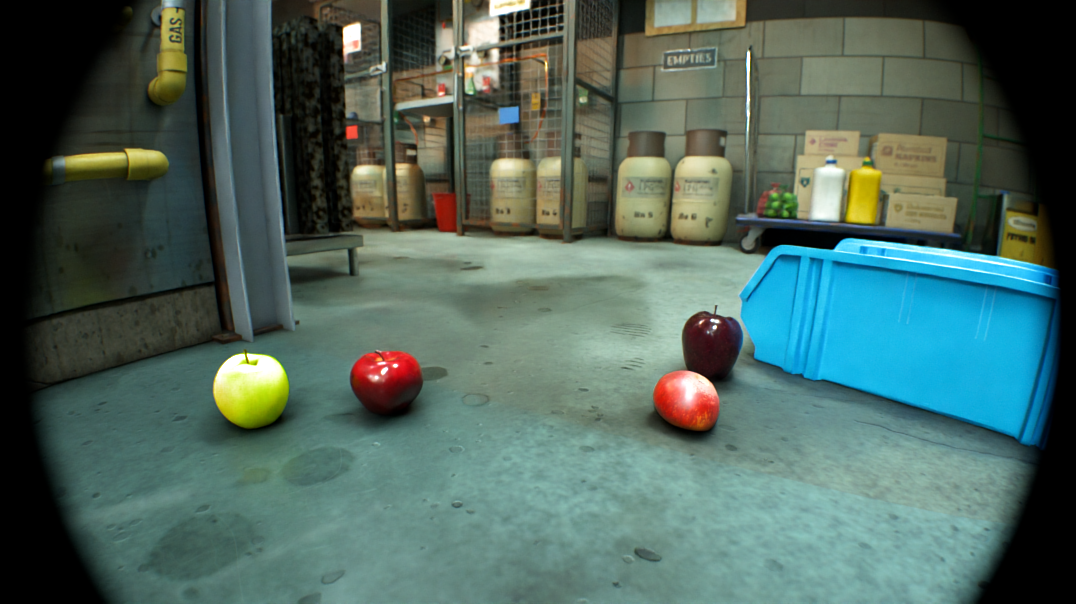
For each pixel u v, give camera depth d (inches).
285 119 46.09
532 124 118.19
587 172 102.28
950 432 17.82
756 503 13.99
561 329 32.69
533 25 111.57
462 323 33.87
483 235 110.09
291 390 21.76
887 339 20.85
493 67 111.95
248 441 16.99
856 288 21.63
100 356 22.81
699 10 91.98
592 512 13.68
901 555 11.30
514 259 68.84
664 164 94.99
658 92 101.01
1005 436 17.03
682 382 18.55
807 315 23.84
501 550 12.10
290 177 47.84
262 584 10.42
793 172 91.39
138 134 22.73
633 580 11.10
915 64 75.27
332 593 10.39
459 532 12.74
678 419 18.09
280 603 9.93
